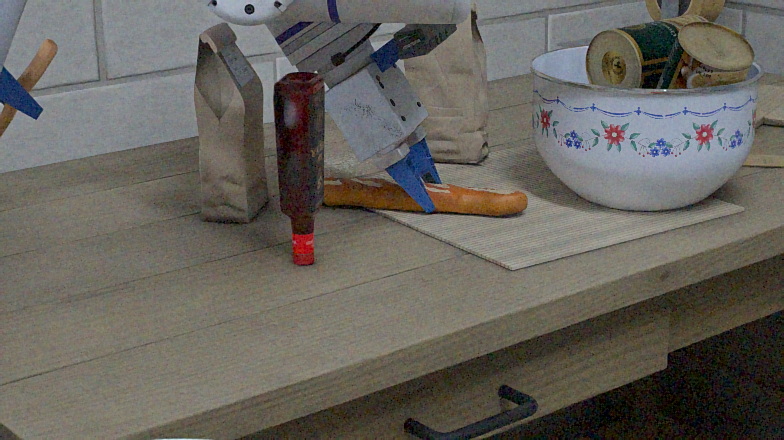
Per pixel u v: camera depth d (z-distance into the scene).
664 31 1.534
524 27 2.188
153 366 1.153
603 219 1.493
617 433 2.243
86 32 1.735
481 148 1.691
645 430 2.252
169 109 1.830
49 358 1.170
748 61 1.454
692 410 2.499
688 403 2.503
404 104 1.499
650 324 1.441
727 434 2.448
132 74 1.786
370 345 1.191
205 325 1.235
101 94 1.766
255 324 1.236
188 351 1.181
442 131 1.684
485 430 1.250
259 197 1.524
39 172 1.691
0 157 1.702
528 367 1.342
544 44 2.225
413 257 1.397
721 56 1.450
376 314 1.256
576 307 1.312
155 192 1.611
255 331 1.221
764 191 1.598
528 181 1.627
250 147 1.488
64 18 1.713
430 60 1.670
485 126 1.712
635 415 2.303
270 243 1.440
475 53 1.656
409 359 1.195
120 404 1.086
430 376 1.264
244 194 1.493
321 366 1.151
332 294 1.303
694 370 2.477
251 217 1.508
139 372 1.142
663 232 1.465
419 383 1.258
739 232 1.463
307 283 1.331
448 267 1.370
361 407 1.221
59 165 1.719
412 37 1.414
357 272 1.358
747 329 2.369
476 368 1.298
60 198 1.592
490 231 1.459
